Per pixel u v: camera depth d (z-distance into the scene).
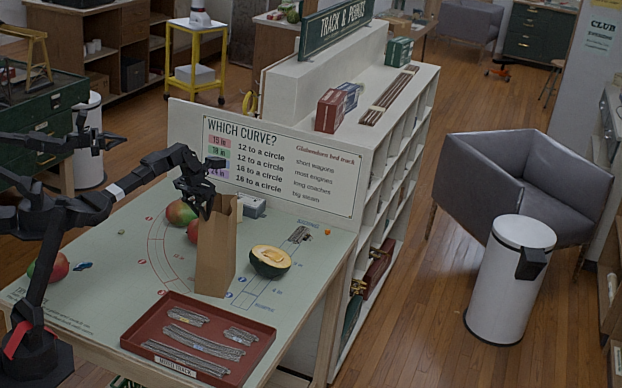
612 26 4.327
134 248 1.962
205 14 5.192
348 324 2.676
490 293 2.924
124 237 2.012
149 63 6.005
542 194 3.492
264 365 1.559
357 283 2.441
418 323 3.105
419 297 3.306
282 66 2.188
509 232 2.828
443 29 7.994
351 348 2.886
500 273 2.857
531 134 3.754
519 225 2.894
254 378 1.514
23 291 1.702
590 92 4.561
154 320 1.659
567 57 4.524
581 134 4.703
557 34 7.892
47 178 3.618
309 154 2.153
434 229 3.987
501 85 7.242
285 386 2.387
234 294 1.809
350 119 2.291
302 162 2.176
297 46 3.365
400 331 3.034
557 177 3.476
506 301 2.888
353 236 2.178
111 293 1.746
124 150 4.544
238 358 1.555
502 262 2.835
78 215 1.352
